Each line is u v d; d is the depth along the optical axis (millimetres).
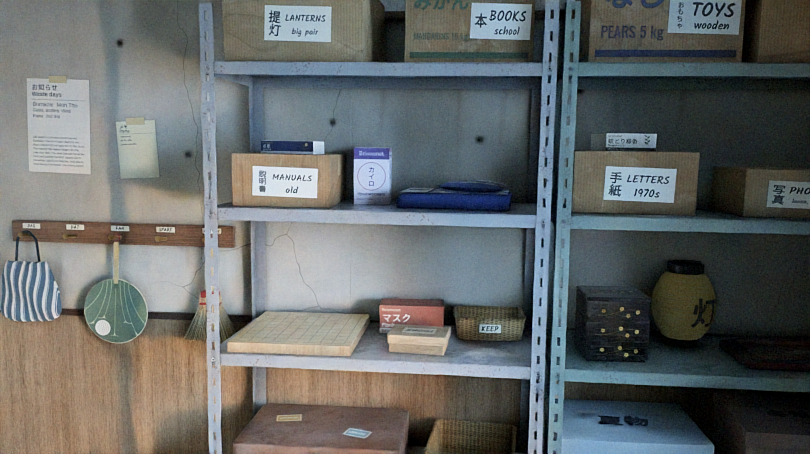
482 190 1919
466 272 2229
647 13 1738
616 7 1742
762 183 1784
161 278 2333
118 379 2391
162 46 2237
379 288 2264
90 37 2257
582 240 2181
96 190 2318
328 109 2209
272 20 1812
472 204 1877
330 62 1784
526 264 2193
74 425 2429
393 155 2206
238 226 2285
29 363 2417
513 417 2270
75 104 2288
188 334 2304
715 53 1736
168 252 2320
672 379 1797
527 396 2245
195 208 2292
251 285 2306
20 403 2439
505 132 2163
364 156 2011
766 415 1948
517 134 2161
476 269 2225
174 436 2396
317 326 2091
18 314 2328
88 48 2262
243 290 2311
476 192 1926
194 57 2231
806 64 1673
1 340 2417
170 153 2278
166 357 2364
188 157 2273
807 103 2067
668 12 1734
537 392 1833
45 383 2420
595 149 1935
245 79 2139
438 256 2232
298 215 1841
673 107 2106
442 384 2280
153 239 2303
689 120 2106
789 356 1849
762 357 1858
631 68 1714
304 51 1813
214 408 1928
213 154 1841
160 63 2244
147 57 2246
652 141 1856
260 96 2211
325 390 2322
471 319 2053
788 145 2087
